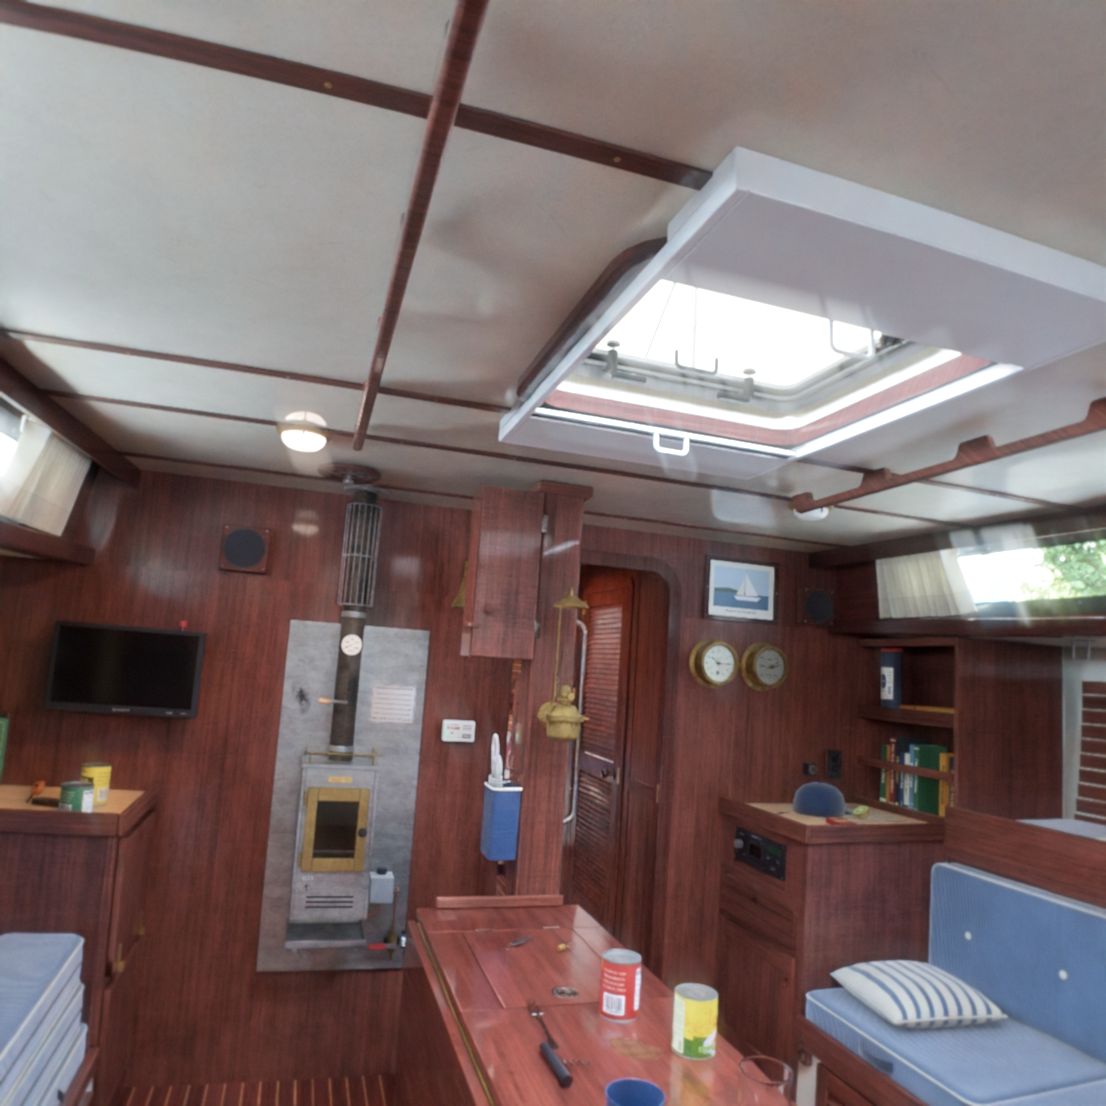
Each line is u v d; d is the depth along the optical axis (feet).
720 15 2.039
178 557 8.240
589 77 2.307
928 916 8.479
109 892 6.303
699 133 2.523
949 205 2.787
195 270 3.692
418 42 2.207
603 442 5.577
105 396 5.749
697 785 9.759
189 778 8.026
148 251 3.524
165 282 3.833
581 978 5.390
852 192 2.692
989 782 8.942
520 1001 4.943
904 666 10.932
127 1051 7.273
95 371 5.205
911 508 7.625
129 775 7.855
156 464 7.934
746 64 2.207
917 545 8.872
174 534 8.254
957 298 3.142
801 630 10.476
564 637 7.406
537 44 2.190
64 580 7.875
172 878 7.863
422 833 8.683
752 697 10.135
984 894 7.769
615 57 2.220
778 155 2.600
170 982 7.737
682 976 9.413
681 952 9.444
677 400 5.399
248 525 8.496
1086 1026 6.514
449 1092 4.440
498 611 7.193
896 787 9.962
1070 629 7.362
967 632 8.474
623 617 11.566
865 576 10.231
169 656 7.771
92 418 6.364
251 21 2.150
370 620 8.780
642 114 2.453
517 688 17.223
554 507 7.524
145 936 7.720
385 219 3.167
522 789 7.149
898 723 10.793
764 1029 8.367
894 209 2.744
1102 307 3.095
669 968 9.374
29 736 7.614
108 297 4.034
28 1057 4.694
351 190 2.973
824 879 8.128
